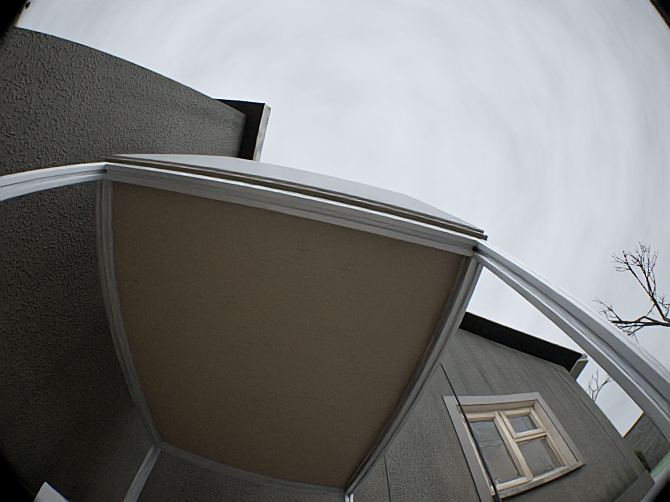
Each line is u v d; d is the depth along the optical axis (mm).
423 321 543
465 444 1599
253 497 998
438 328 534
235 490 1006
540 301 266
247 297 525
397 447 1568
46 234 419
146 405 657
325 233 486
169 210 469
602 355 153
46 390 371
